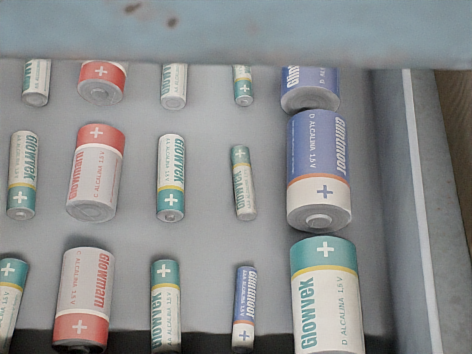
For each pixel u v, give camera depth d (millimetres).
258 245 459
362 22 86
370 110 505
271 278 450
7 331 415
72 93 503
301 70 477
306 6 84
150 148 487
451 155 492
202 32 87
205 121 498
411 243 405
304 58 90
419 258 389
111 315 435
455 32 87
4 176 473
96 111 498
